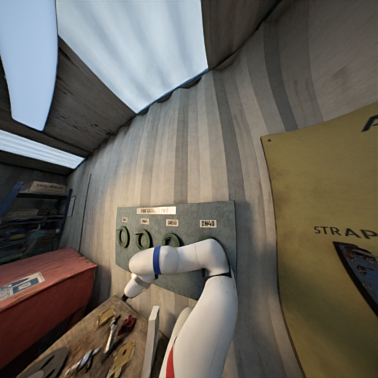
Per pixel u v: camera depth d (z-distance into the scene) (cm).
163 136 73.3
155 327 38.3
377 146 25.6
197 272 41.0
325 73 36.5
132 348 39.9
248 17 49.2
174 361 16.6
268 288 33.0
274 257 33.6
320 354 24.4
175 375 15.9
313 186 28.7
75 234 129.0
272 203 37.2
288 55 44.3
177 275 44.6
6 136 124.4
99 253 90.9
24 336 48.3
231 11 48.6
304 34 43.4
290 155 33.1
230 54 56.9
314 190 28.5
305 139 31.5
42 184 156.1
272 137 36.8
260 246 37.5
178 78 67.2
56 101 82.4
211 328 15.2
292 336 25.9
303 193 29.8
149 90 75.8
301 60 41.6
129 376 35.6
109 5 48.5
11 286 55.0
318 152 29.4
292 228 29.7
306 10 45.2
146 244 53.7
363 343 22.8
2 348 46.1
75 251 88.3
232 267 35.8
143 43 53.8
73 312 56.4
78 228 130.8
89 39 55.1
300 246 27.8
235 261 35.8
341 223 25.0
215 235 40.8
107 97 77.8
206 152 52.5
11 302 46.0
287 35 46.5
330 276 24.5
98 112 89.7
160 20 48.9
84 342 44.0
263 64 45.6
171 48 54.3
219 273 24.7
